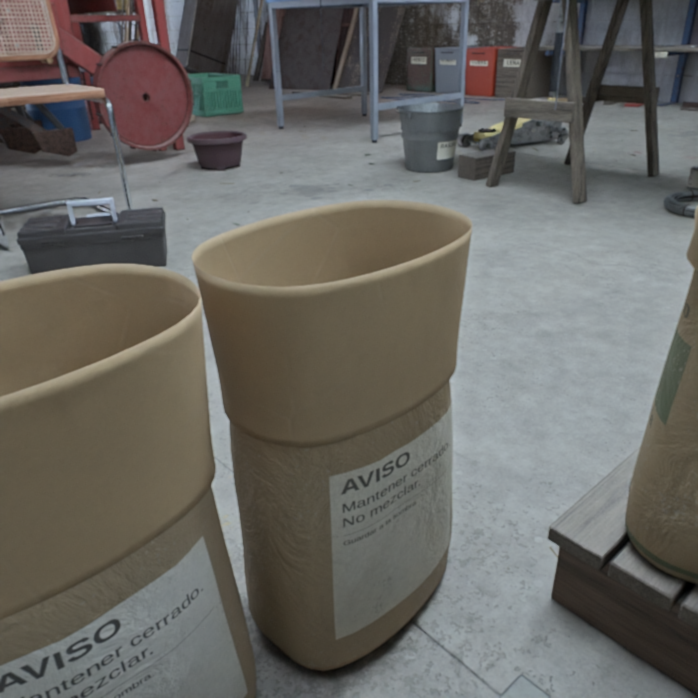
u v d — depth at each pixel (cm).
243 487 63.2
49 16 231.7
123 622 46.9
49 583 41.2
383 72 640.3
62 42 294.9
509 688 57.6
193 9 775.8
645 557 66.6
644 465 63.7
